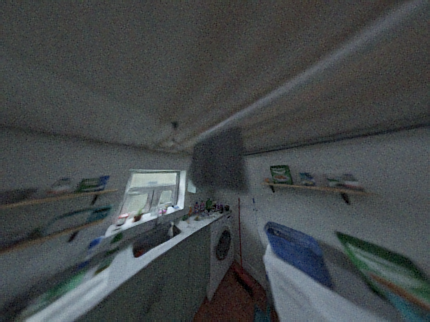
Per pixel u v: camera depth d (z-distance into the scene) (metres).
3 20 0.425
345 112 0.819
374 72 0.558
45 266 1.071
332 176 1.131
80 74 0.522
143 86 0.533
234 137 0.460
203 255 1.446
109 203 1.268
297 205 1.350
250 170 1.873
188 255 1.301
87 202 1.181
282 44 0.406
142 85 0.529
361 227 1.087
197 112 0.345
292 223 1.370
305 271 0.970
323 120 0.897
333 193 1.182
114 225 1.446
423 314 0.790
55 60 0.491
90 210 1.076
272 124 0.904
